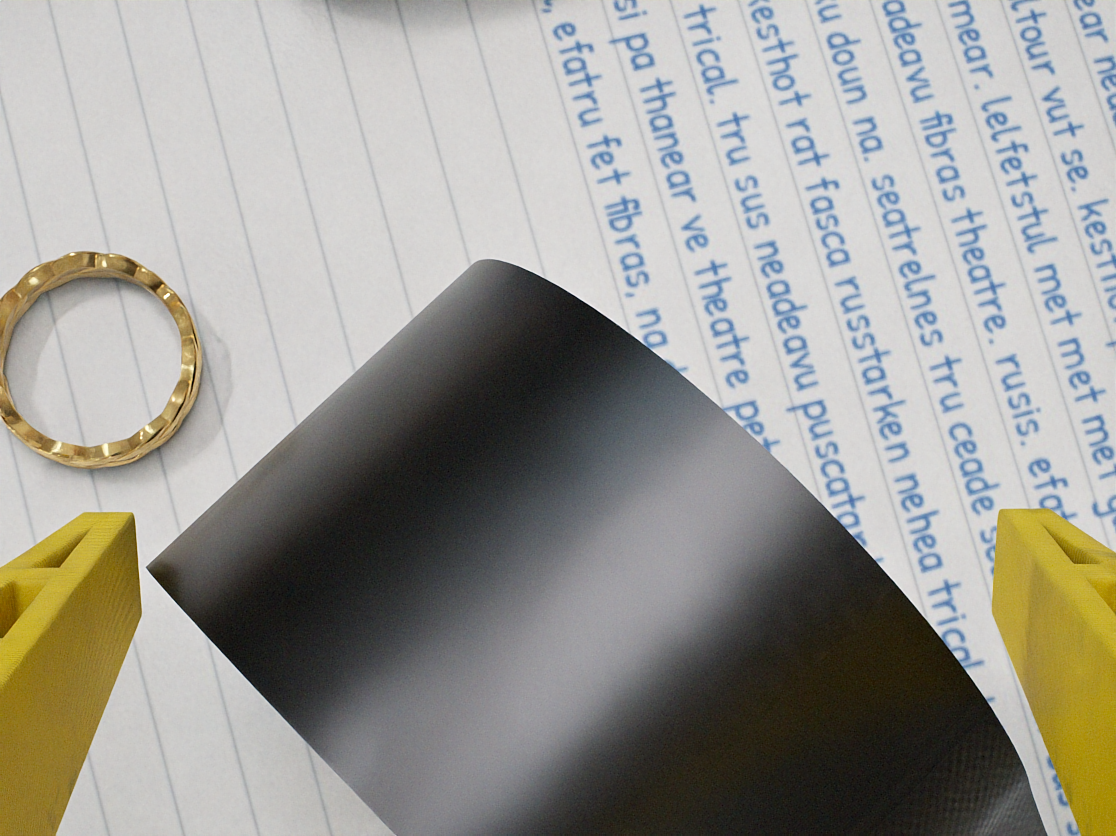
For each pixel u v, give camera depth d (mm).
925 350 209
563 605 139
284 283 205
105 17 208
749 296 209
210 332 204
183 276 205
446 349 155
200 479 202
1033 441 209
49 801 132
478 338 153
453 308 159
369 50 210
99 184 205
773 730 140
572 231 208
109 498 201
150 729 198
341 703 139
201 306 204
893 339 209
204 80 208
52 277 199
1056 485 208
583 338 148
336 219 207
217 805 197
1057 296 211
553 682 138
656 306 208
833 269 210
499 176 209
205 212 206
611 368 146
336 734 138
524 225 208
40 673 130
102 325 203
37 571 144
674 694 139
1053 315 211
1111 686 126
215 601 148
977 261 211
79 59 207
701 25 213
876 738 143
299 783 198
